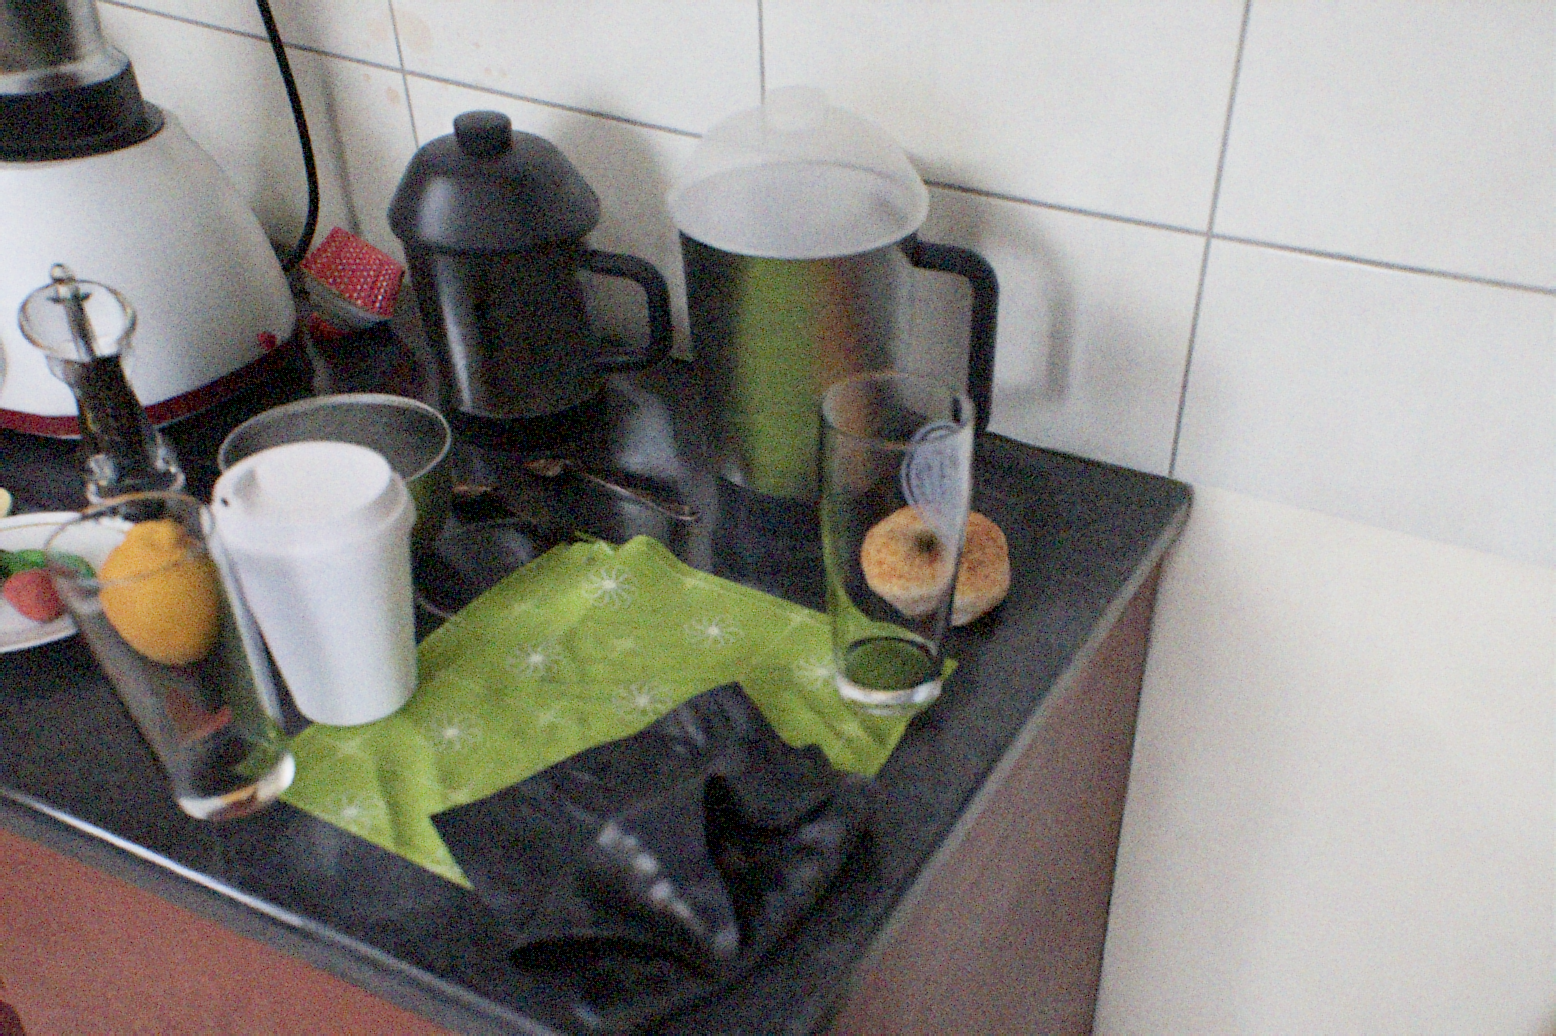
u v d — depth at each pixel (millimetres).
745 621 866
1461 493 913
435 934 678
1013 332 997
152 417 992
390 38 1119
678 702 807
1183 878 1191
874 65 947
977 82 921
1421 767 1035
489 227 926
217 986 792
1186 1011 1268
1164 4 849
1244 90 852
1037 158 928
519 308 959
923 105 945
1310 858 1121
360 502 720
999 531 897
